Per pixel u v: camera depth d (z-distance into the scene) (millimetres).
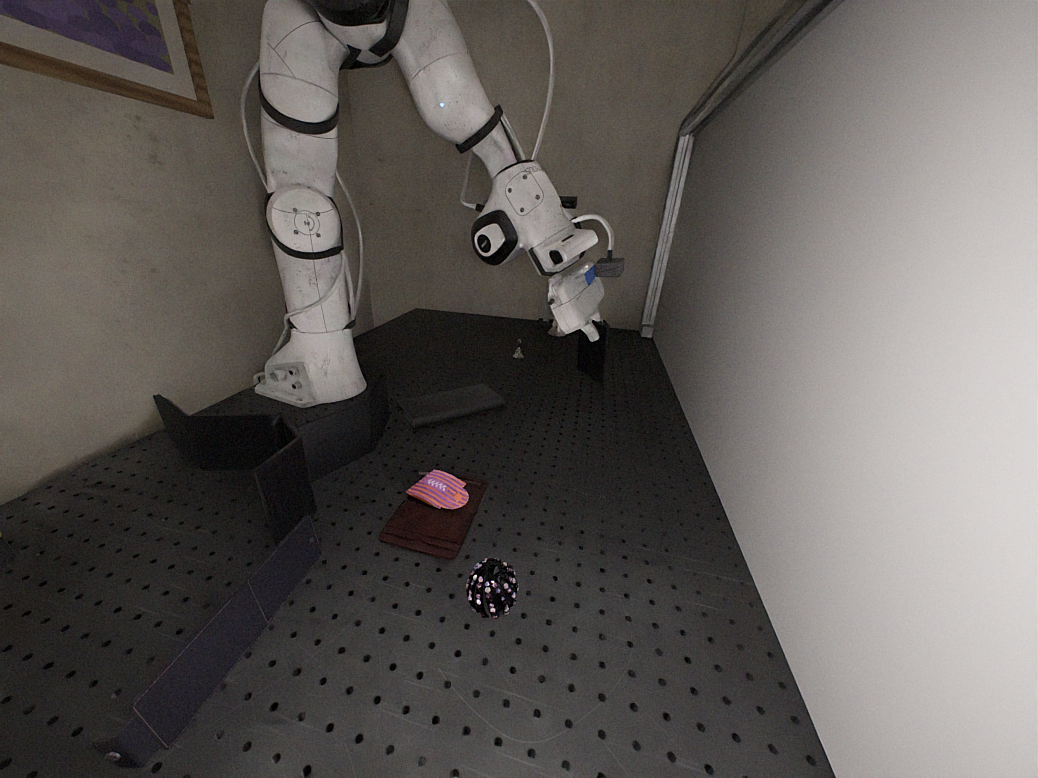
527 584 399
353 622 355
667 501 525
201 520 462
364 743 275
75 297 700
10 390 633
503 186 601
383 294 1692
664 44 1155
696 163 982
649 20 1140
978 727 186
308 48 548
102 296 740
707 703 306
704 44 1137
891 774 227
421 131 1392
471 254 1538
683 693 312
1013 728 173
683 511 508
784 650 344
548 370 956
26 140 616
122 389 793
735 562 435
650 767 269
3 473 637
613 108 1246
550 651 338
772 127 536
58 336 684
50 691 296
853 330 314
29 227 631
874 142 321
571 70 1228
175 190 847
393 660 326
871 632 255
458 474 562
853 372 307
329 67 577
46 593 369
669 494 539
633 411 769
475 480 540
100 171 714
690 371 766
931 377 238
